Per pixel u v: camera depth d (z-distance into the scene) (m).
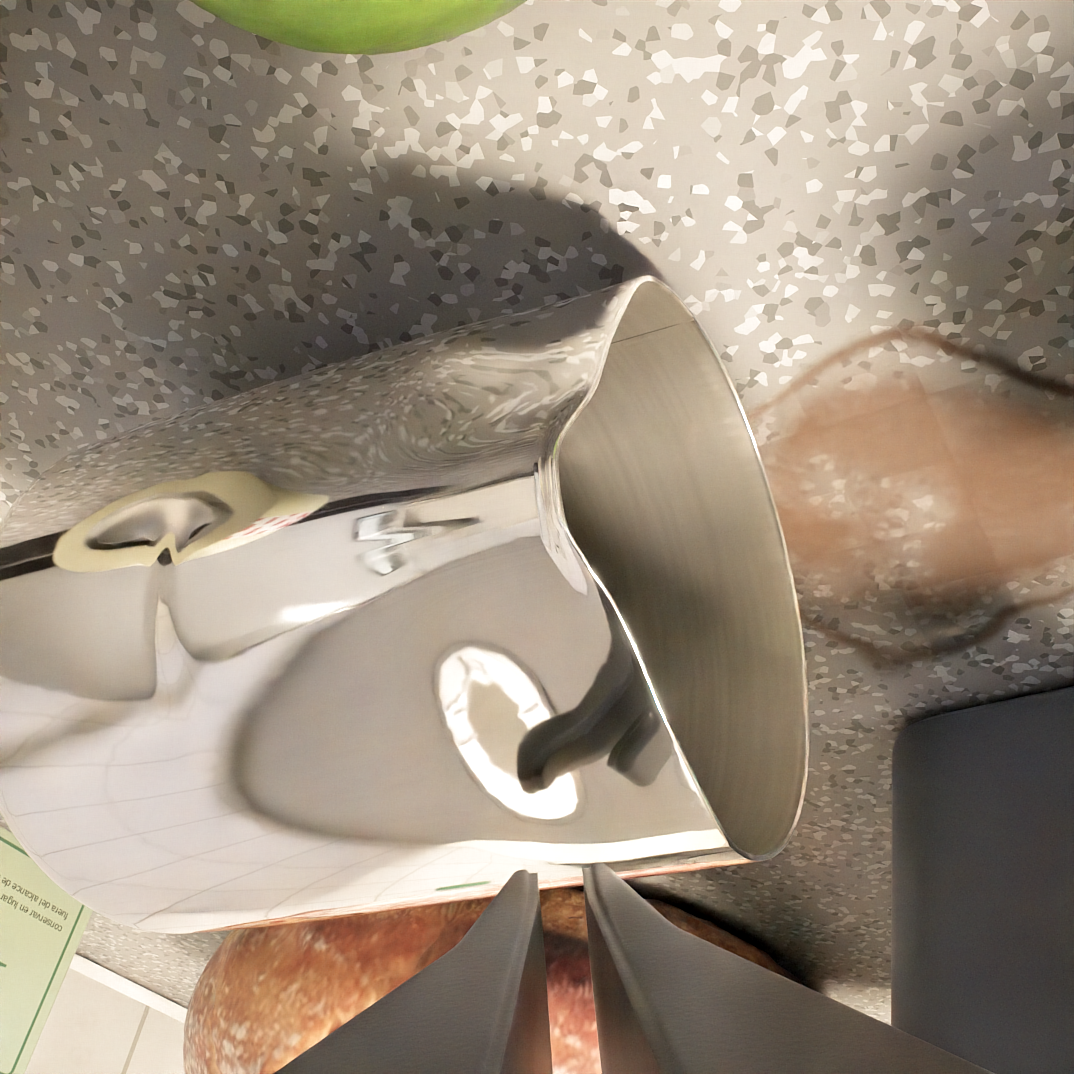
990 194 0.156
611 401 0.192
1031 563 0.212
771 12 0.141
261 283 0.187
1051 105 0.145
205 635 0.138
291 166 0.169
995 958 0.204
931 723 0.248
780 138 0.154
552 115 0.156
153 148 0.170
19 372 0.212
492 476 0.122
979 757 0.235
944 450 0.193
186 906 0.163
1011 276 0.166
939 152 0.153
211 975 0.381
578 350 0.135
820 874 0.327
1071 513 0.200
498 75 0.153
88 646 0.149
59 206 0.181
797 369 0.185
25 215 0.183
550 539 0.117
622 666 0.121
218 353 0.201
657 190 0.163
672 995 0.081
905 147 0.153
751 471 0.192
